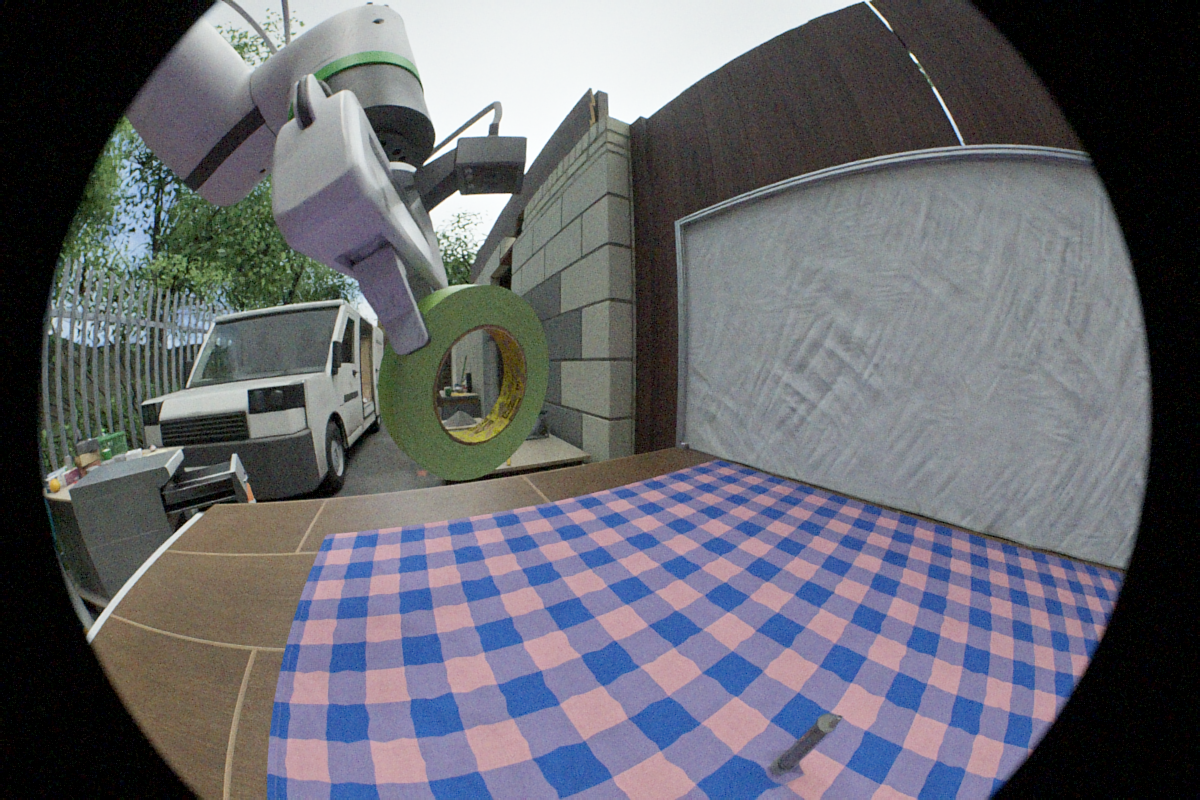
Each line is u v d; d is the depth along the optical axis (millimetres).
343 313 2643
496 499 584
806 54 342
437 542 412
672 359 1054
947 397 328
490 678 197
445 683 182
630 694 188
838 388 538
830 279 517
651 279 1092
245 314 1991
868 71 238
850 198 421
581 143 1185
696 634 252
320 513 433
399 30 79
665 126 887
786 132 521
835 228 475
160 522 329
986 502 241
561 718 164
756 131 596
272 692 93
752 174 657
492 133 137
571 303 1385
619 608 300
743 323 739
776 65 437
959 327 289
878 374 454
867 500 477
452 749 119
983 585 147
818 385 579
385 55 77
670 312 1037
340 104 50
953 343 306
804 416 614
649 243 1068
